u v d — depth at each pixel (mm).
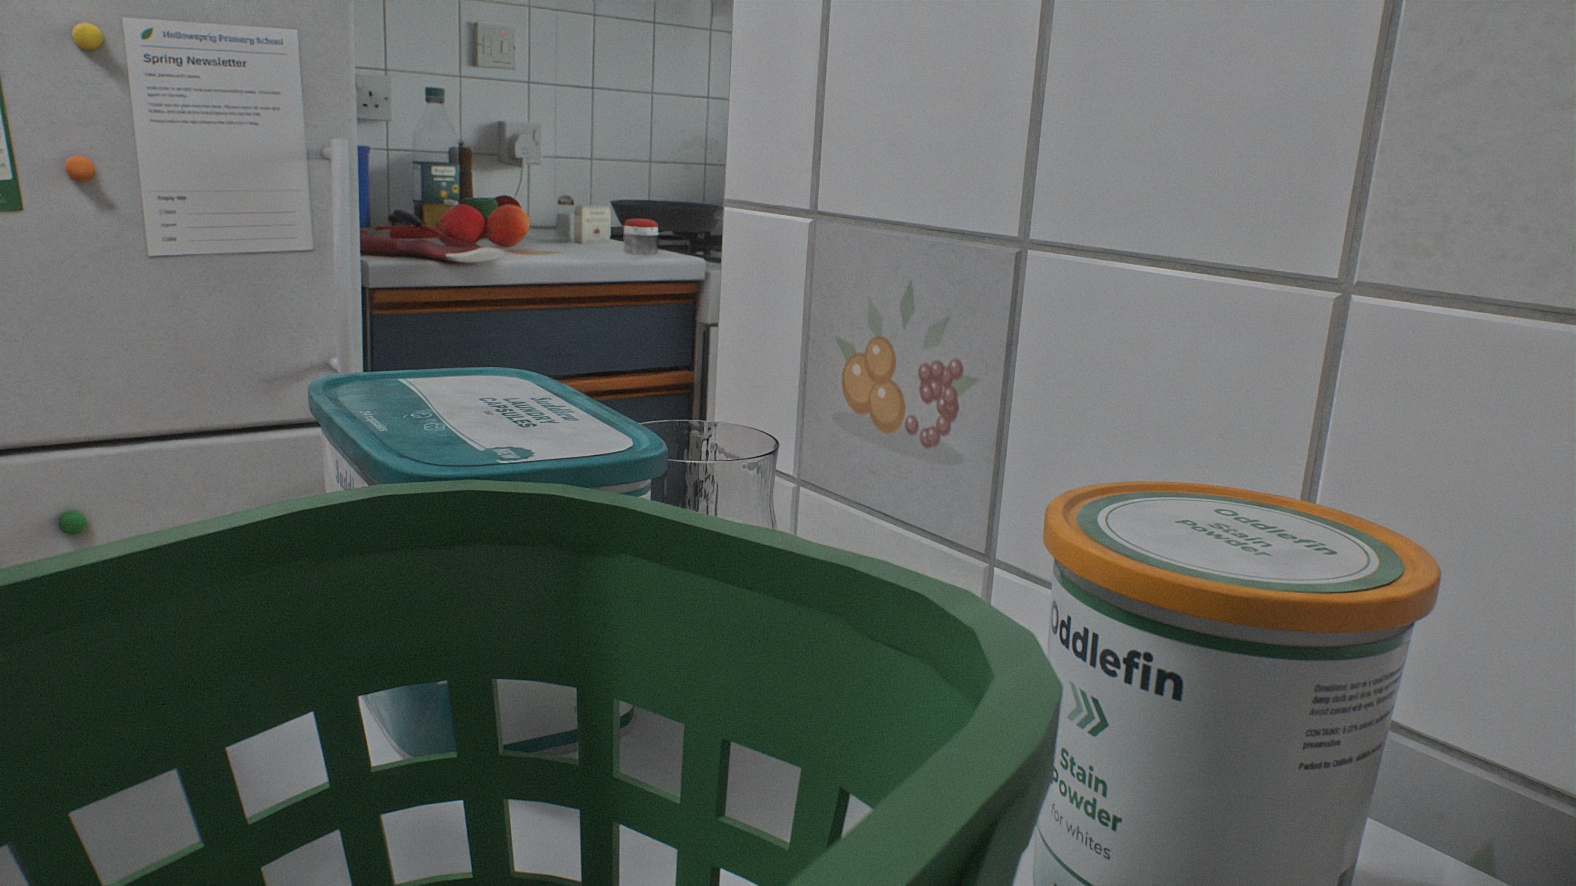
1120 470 532
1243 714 324
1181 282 499
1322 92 445
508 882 353
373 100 2365
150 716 293
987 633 271
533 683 449
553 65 2609
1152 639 330
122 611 288
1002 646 265
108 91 1547
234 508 1754
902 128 618
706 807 330
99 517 1649
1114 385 530
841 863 182
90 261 1576
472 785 353
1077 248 541
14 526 1591
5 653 267
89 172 1533
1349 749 331
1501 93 399
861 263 653
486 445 450
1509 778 420
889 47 620
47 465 1598
